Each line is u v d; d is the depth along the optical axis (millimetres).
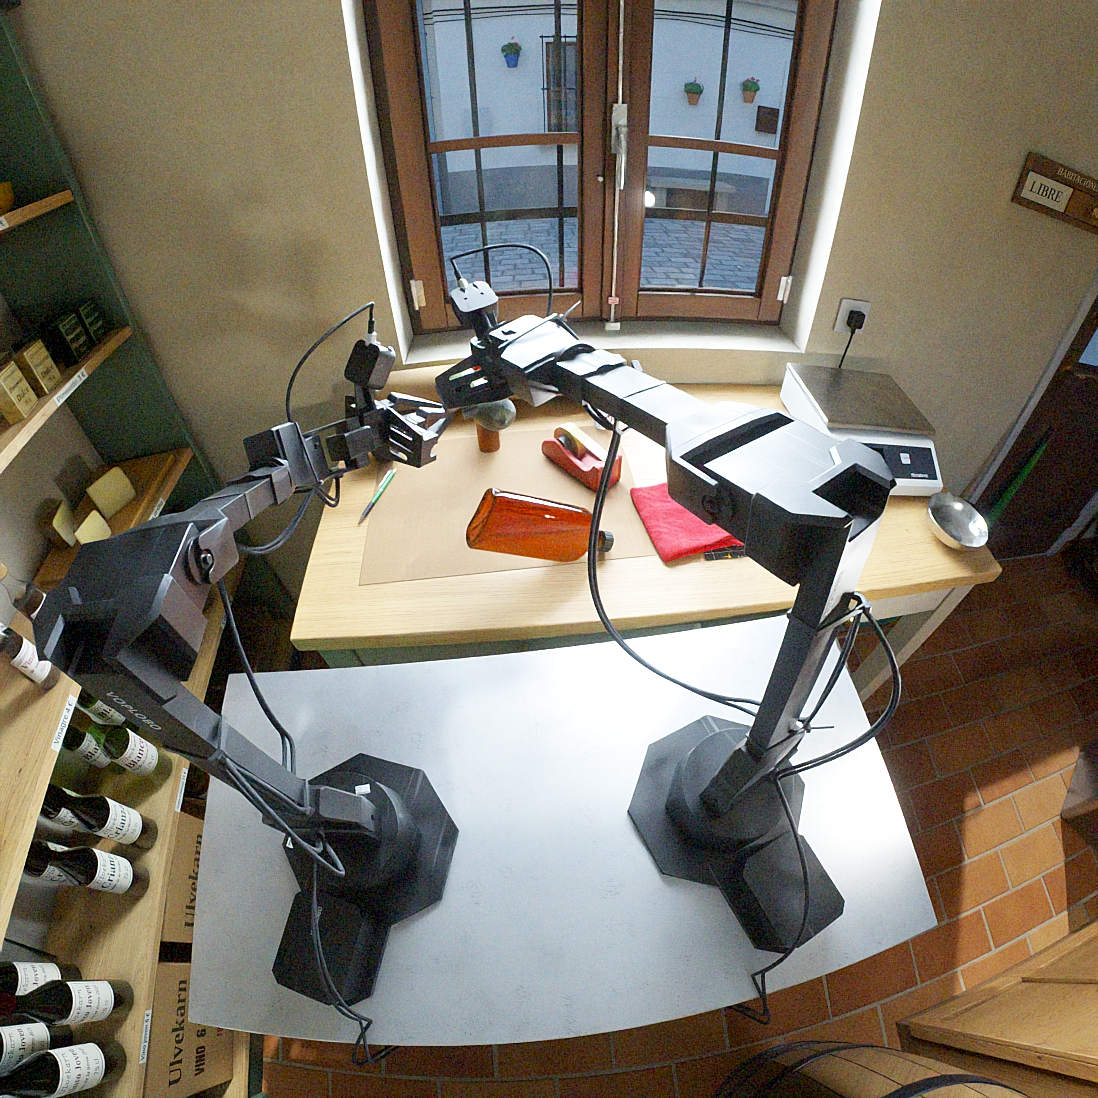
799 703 352
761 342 1069
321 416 1083
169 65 470
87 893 660
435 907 464
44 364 580
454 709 624
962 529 793
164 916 713
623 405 347
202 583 228
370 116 673
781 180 818
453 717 617
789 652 303
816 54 605
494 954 432
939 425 1223
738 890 456
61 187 526
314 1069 806
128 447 987
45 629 174
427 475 907
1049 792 1157
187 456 1011
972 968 872
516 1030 377
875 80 573
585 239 920
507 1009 392
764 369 1082
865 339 1017
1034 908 934
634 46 619
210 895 444
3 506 684
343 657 769
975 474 1389
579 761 579
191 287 786
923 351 1036
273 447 404
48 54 391
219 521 247
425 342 1074
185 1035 629
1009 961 856
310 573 765
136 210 637
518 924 454
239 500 320
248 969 394
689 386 1093
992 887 1008
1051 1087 393
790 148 759
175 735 233
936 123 616
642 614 709
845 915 431
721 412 309
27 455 746
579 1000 398
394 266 916
